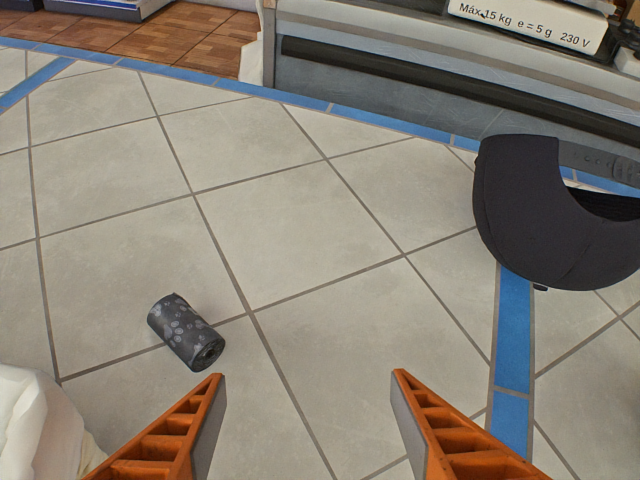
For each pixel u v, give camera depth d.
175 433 0.138
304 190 0.531
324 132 0.615
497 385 0.383
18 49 0.721
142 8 2.601
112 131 0.576
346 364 0.385
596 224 0.332
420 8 1.282
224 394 0.170
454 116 1.057
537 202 0.352
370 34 0.966
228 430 0.337
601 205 0.470
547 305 0.448
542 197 0.347
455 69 0.969
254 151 0.572
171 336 0.353
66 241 0.445
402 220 0.512
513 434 0.353
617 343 0.422
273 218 0.495
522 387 0.383
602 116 0.936
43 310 0.388
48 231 0.451
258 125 0.612
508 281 0.466
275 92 0.675
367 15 0.943
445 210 0.531
